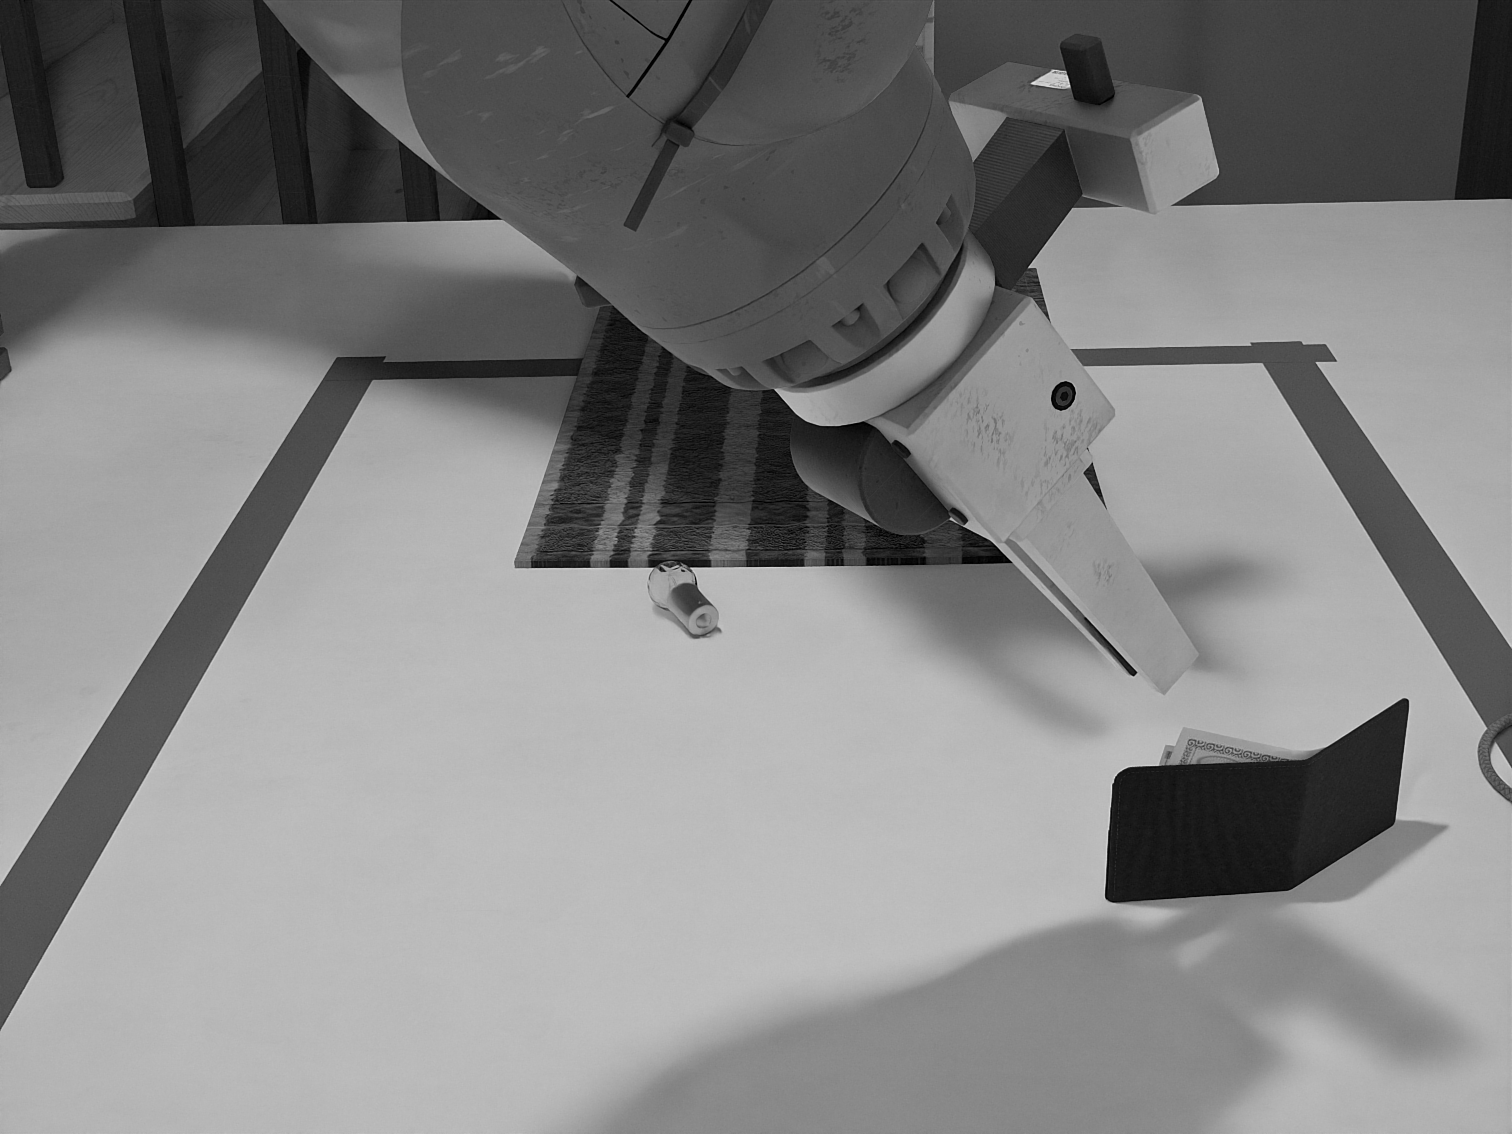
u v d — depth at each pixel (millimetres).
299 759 822
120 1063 653
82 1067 651
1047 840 752
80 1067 651
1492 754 797
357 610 944
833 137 486
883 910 715
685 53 419
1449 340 1230
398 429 1151
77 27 2711
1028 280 1349
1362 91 2946
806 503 1028
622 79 433
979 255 556
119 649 915
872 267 508
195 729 847
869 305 515
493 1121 622
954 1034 653
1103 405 570
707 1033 657
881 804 778
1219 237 1439
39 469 1113
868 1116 619
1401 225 1451
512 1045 655
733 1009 668
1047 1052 643
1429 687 847
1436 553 962
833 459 574
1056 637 898
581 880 738
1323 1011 657
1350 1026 650
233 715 857
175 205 2046
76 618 945
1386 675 857
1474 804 765
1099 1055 641
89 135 2243
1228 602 923
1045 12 2894
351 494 1068
